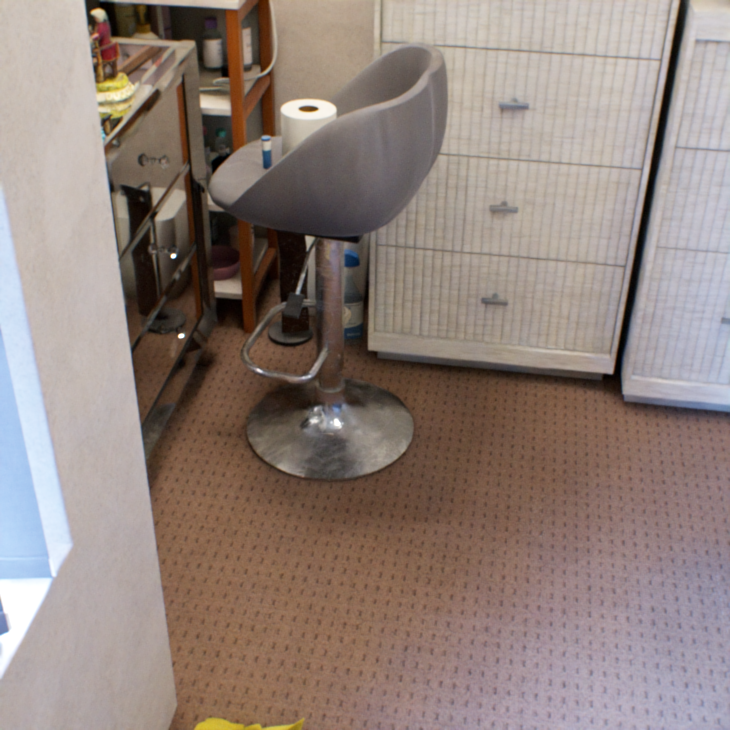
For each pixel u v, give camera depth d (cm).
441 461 242.5
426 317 261.5
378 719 185.2
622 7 213.8
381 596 208.6
